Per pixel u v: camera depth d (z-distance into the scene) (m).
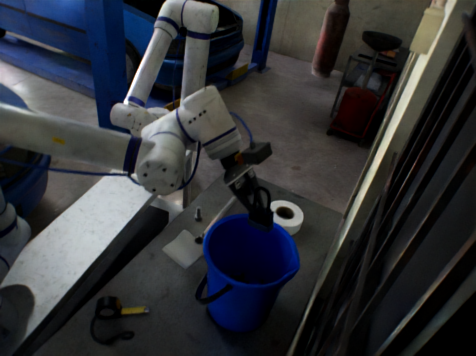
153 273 1.145
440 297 0.204
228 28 3.995
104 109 2.811
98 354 0.915
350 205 2.705
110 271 1.819
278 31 6.108
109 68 2.560
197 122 0.824
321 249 1.336
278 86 4.967
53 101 3.735
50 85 4.038
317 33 5.803
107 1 2.306
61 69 4.136
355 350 0.557
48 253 1.380
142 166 0.723
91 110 3.684
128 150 0.737
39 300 1.215
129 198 1.706
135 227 2.094
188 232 1.291
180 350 0.953
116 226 1.546
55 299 1.227
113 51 2.529
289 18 5.904
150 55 1.493
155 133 0.813
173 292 1.098
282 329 1.045
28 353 1.440
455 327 0.190
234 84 4.803
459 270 0.189
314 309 1.173
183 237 1.267
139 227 2.099
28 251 1.374
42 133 0.698
